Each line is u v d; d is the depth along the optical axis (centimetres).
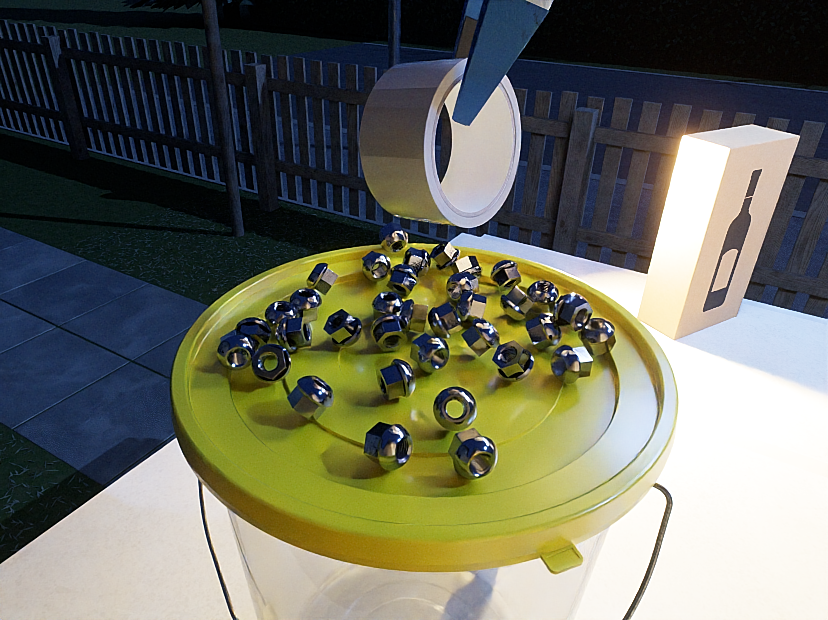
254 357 36.5
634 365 39.8
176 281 311.4
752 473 83.6
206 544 71.2
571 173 284.4
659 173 276.3
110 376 240.4
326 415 35.3
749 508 78.2
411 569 27.2
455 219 34.3
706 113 256.4
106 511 75.0
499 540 26.8
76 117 471.0
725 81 895.7
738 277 114.1
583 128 272.7
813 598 67.3
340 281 50.0
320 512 27.6
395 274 46.7
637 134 270.6
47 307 284.7
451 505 29.2
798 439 89.9
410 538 26.5
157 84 418.1
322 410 34.5
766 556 71.9
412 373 35.8
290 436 34.0
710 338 113.6
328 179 372.6
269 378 36.4
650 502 78.6
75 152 481.0
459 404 36.8
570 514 27.9
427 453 32.9
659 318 114.1
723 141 97.9
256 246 349.8
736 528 75.3
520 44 29.0
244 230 370.7
